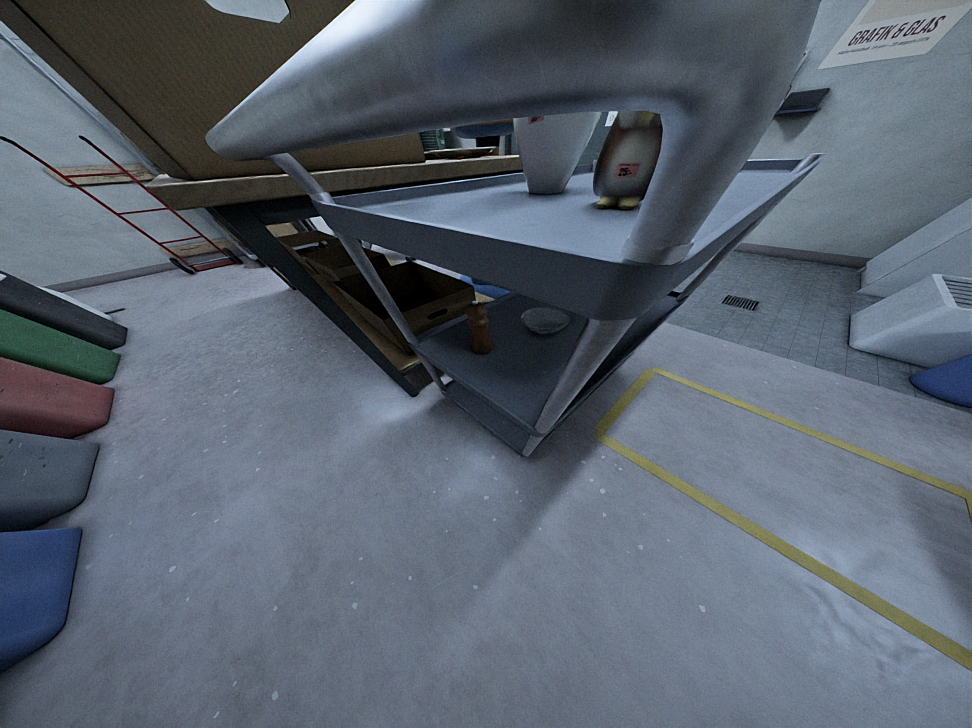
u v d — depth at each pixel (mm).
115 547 649
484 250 137
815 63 1333
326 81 55
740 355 1103
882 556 563
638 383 1002
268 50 268
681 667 458
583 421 877
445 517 666
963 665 444
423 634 505
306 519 678
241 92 273
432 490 721
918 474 691
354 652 491
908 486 670
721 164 56
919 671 442
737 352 1119
